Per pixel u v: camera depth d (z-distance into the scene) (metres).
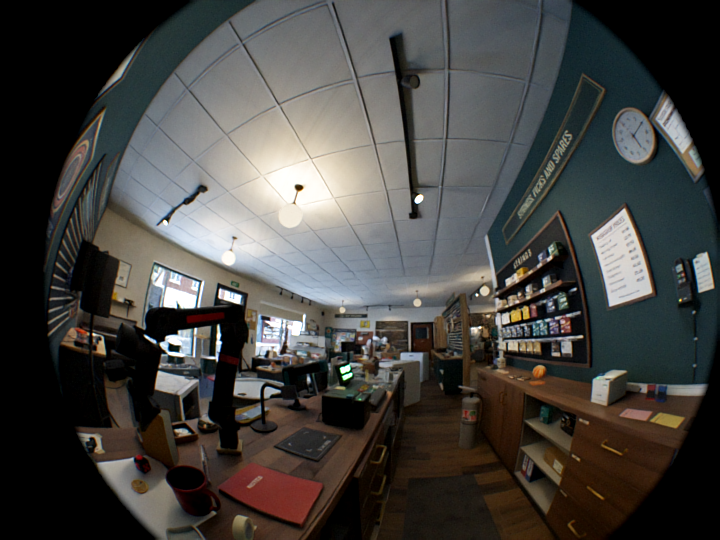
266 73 0.662
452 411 2.761
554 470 0.504
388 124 1.229
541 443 0.850
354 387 1.032
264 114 0.985
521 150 1.262
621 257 0.522
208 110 0.745
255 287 5.599
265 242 3.070
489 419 1.600
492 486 0.845
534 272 1.350
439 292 6.619
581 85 0.332
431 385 4.751
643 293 0.369
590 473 0.227
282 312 7.023
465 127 1.182
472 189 1.903
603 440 0.263
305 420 0.677
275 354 5.872
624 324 0.498
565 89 0.482
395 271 4.590
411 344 9.378
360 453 0.467
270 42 0.443
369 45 0.602
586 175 0.676
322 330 10.236
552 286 1.078
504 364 2.007
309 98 0.949
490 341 8.425
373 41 0.574
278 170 1.606
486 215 2.340
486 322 8.993
